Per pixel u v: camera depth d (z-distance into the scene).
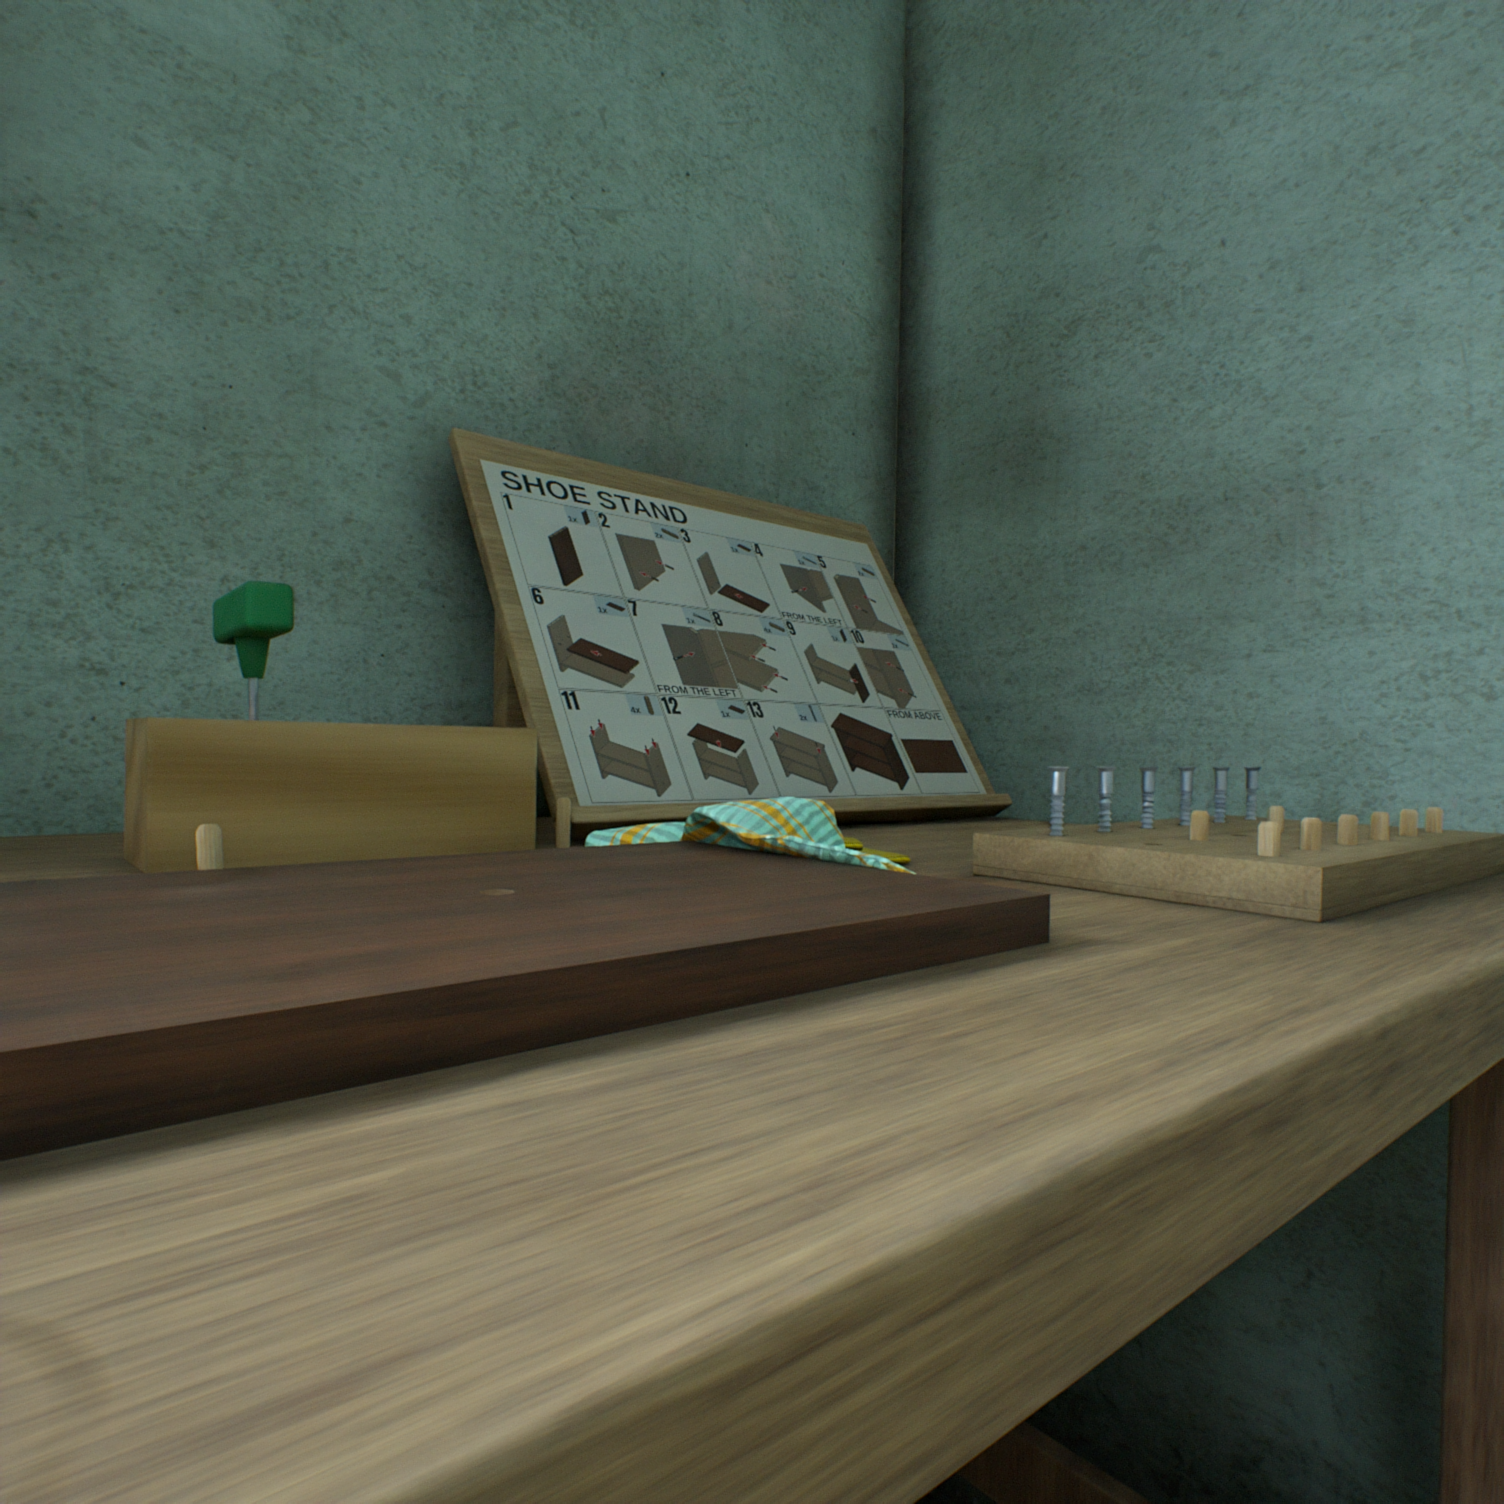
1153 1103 0.171
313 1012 0.167
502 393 0.792
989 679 1.006
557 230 0.822
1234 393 0.816
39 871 0.430
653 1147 0.149
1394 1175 0.723
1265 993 0.252
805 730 0.770
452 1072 0.181
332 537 0.709
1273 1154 0.190
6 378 0.585
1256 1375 0.797
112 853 0.500
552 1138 0.151
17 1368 0.094
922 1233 0.124
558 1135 0.153
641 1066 0.186
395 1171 0.139
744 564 0.843
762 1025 0.215
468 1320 0.103
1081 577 0.925
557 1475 0.087
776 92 0.976
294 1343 0.099
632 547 0.766
